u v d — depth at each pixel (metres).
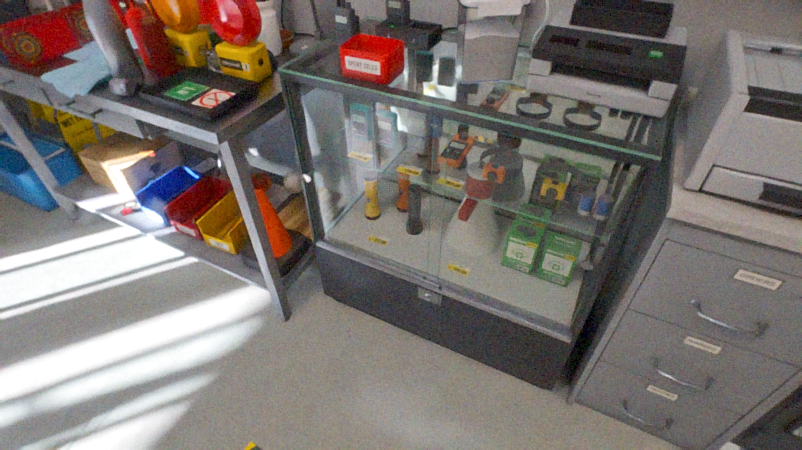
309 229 1.805
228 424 1.415
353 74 1.049
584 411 1.443
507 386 1.510
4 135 2.301
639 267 0.999
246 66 1.224
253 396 1.486
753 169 0.805
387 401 1.472
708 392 1.134
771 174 0.796
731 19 1.016
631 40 0.921
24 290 1.828
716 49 1.063
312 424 1.415
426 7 1.330
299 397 1.483
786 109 0.728
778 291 0.879
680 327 1.048
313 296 1.803
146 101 1.180
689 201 0.868
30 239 2.054
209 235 1.754
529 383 1.518
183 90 1.229
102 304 1.773
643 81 0.937
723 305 0.956
